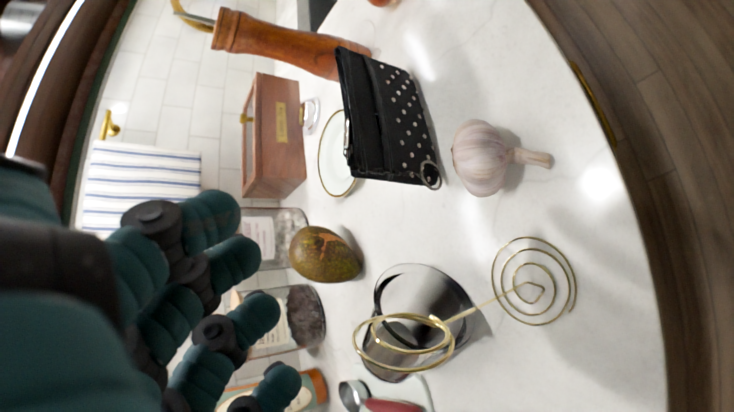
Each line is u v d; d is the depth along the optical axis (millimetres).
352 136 210
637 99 675
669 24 557
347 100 225
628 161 702
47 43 268
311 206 477
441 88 258
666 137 598
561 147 165
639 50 656
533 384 154
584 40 820
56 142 358
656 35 600
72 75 387
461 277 224
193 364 55
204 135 579
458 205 234
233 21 253
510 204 194
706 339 403
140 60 533
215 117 611
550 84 172
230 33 256
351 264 322
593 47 793
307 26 664
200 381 52
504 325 184
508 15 198
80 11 351
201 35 663
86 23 393
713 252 447
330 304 404
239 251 74
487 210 210
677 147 568
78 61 401
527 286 175
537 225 175
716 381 331
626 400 100
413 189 280
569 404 129
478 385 191
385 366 86
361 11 390
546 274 165
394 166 219
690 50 512
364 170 194
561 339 147
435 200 256
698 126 511
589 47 806
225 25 249
